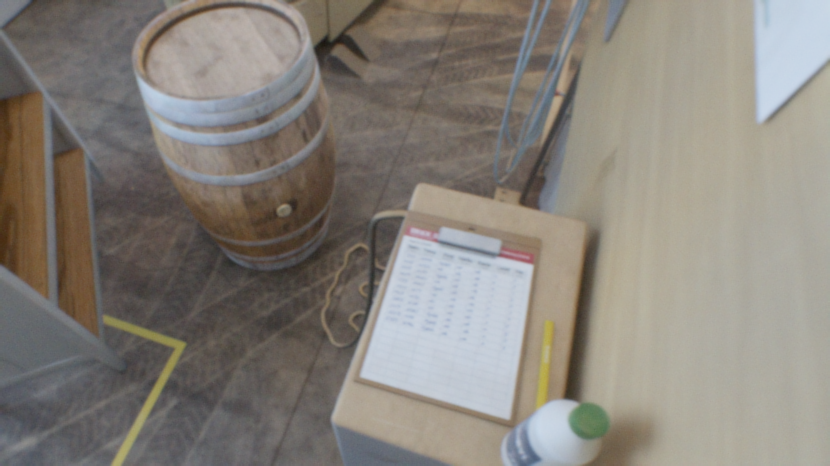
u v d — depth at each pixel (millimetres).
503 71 2737
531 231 745
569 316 672
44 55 3066
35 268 1534
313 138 1603
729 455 320
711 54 540
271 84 1351
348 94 2714
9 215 1651
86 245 1973
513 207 770
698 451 352
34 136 1841
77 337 1632
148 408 1882
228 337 2015
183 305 2102
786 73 381
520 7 3026
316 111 1570
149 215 2364
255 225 1765
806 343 285
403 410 621
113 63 2985
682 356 410
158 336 2034
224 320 2055
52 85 2912
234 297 2107
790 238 325
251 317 2054
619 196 709
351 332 1994
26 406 1917
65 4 3342
